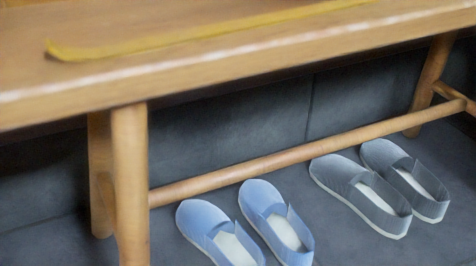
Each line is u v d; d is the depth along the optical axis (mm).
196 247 851
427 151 1094
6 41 490
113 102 457
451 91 969
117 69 447
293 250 832
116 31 516
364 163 1042
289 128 1055
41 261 818
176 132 915
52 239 859
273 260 830
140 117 504
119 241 587
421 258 840
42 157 813
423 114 895
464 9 613
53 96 426
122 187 537
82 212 915
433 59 964
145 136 520
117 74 444
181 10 569
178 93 836
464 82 1265
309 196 964
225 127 965
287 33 521
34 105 422
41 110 428
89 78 435
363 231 889
